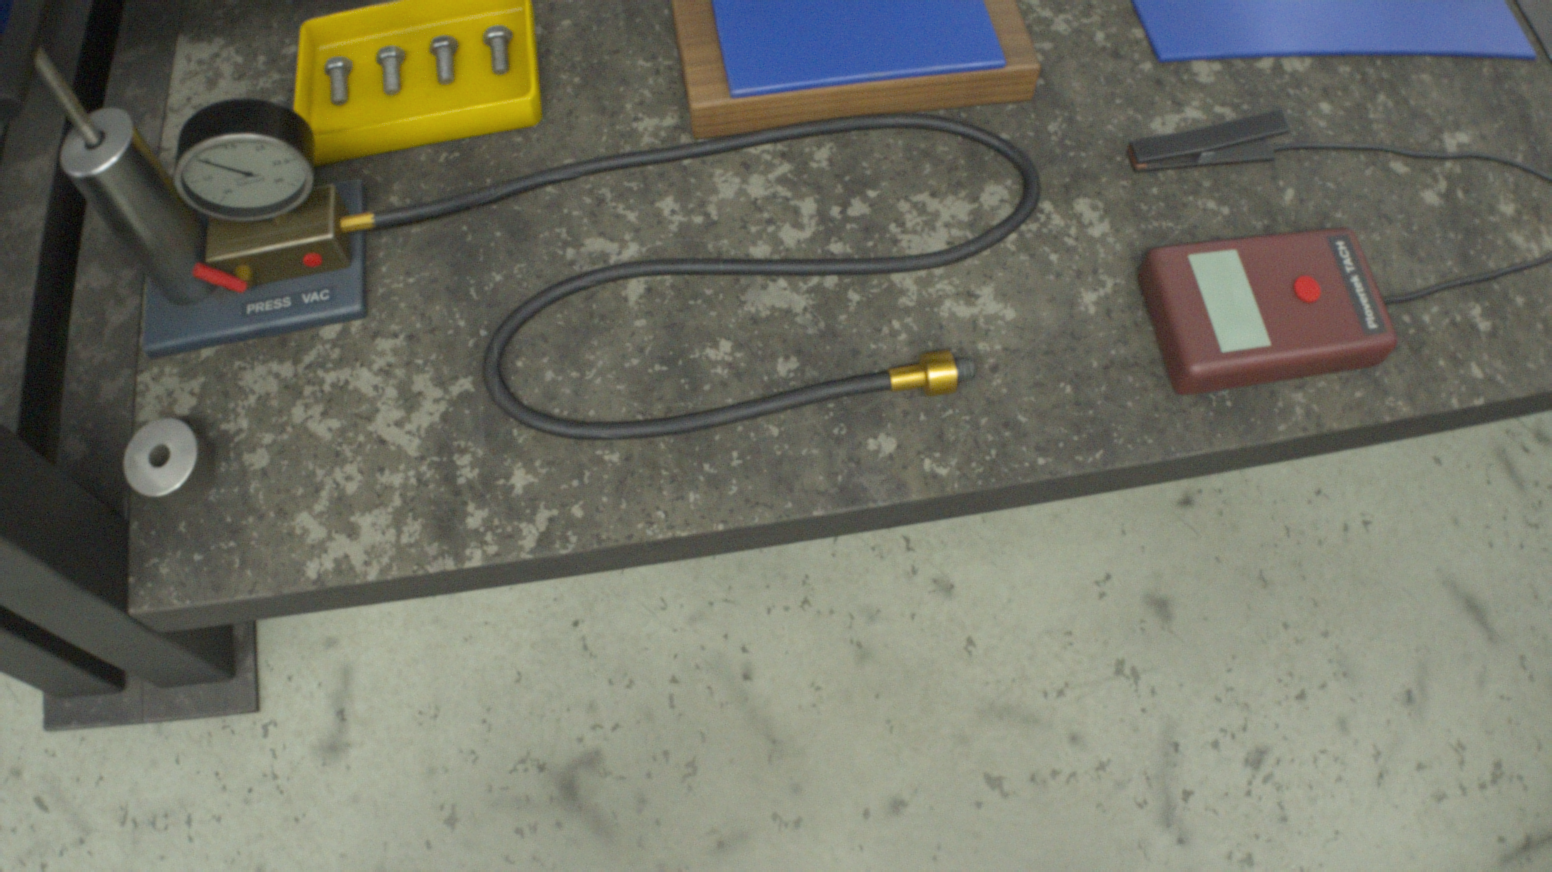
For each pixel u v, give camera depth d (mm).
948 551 672
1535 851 581
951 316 570
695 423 545
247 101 486
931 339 566
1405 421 546
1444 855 588
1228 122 586
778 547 677
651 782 629
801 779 627
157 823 623
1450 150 606
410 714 646
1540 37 646
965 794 620
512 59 637
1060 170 601
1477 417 562
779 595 666
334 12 663
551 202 603
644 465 547
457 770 634
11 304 597
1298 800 608
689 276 583
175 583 532
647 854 614
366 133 600
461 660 657
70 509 486
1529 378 549
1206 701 633
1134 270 578
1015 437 546
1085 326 566
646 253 589
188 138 483
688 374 563
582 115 624
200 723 646
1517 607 641
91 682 618
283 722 646
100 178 471
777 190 601
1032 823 612
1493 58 635
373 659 659
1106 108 616
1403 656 635
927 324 569
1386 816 600
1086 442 544
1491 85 626
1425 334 560
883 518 551
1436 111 617
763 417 554
